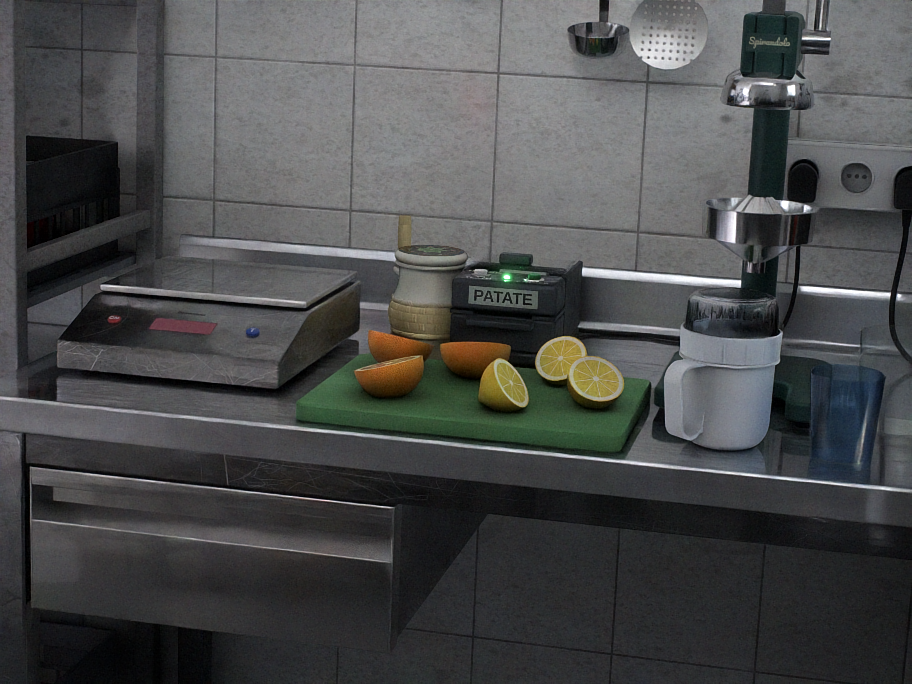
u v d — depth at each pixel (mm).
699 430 1921
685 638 2598
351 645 2023
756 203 2073
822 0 2080
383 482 1976
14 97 2155
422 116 2533
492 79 2501
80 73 2635
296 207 2601
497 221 2539
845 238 2436
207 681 2736
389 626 2008
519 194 2524
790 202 2133
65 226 2688
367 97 2545
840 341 2445
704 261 2485
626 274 2496
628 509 1920
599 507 1926
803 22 2115
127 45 2610
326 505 1996
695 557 2571
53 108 2655
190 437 1992
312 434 1959
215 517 2060
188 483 2031
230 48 2576
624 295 2500
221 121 2601
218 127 2604
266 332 2142
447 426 1943
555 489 1910
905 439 2010
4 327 2216
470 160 2530
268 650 2750
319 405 1974
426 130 2536
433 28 2505
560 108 2488
